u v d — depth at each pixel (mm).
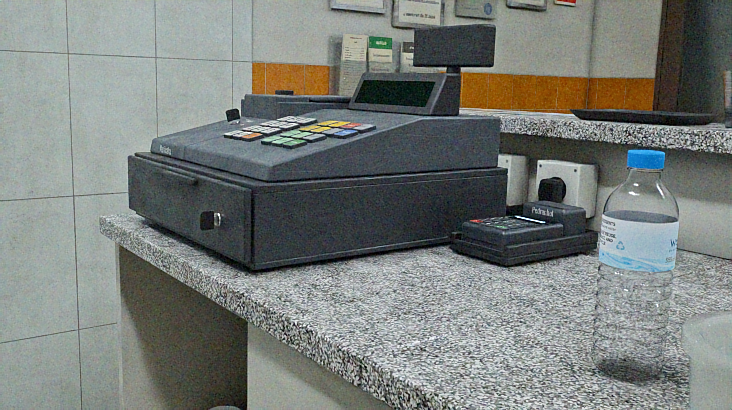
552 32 3179
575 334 659
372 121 980
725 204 973
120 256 1162
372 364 579
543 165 1155
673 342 645
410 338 636
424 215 970
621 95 3236
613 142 1049
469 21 2871
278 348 724
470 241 944
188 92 2207
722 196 976
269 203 823
